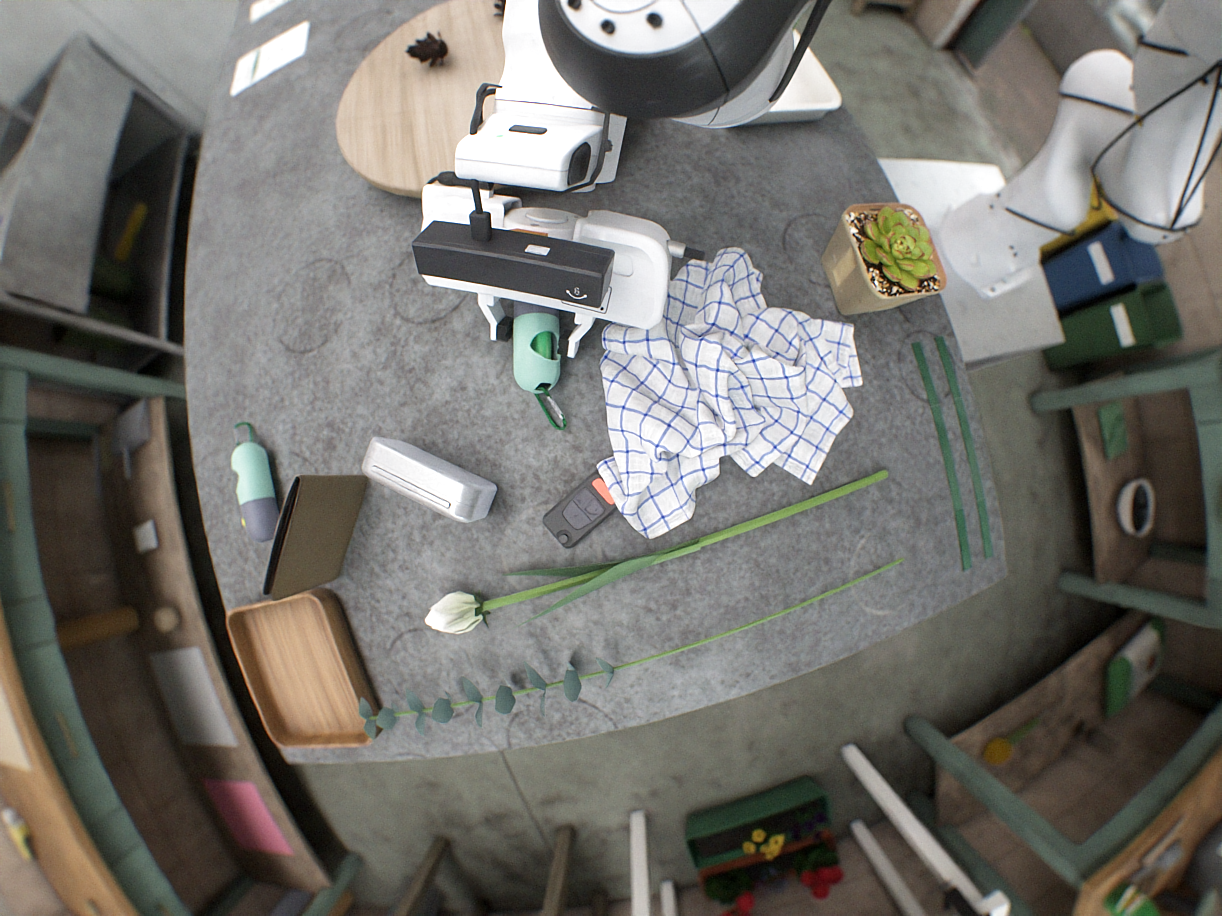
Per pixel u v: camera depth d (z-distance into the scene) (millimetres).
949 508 370
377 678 366
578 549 370
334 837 1225
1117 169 242
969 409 373
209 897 810
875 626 367
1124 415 1053
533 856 1227
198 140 1225
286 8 400
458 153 184
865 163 383
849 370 374
